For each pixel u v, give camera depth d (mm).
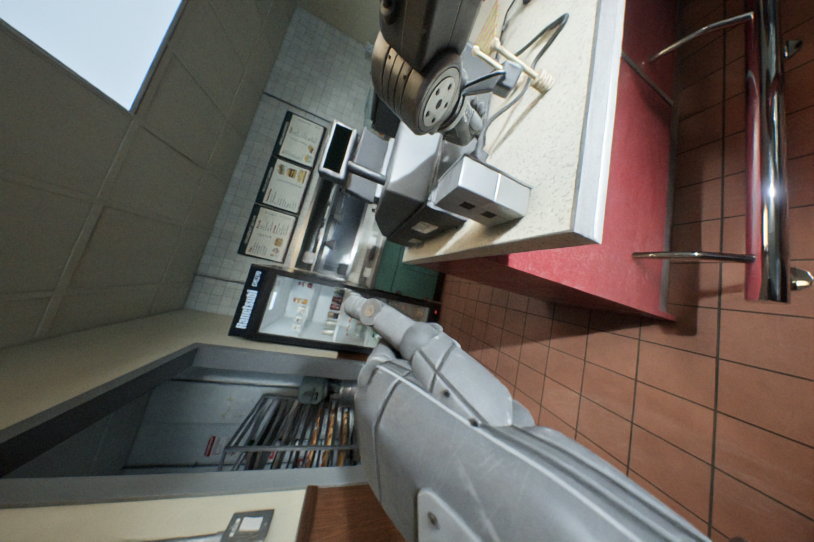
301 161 2277
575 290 480
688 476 510
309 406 2217
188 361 1257
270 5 1976
